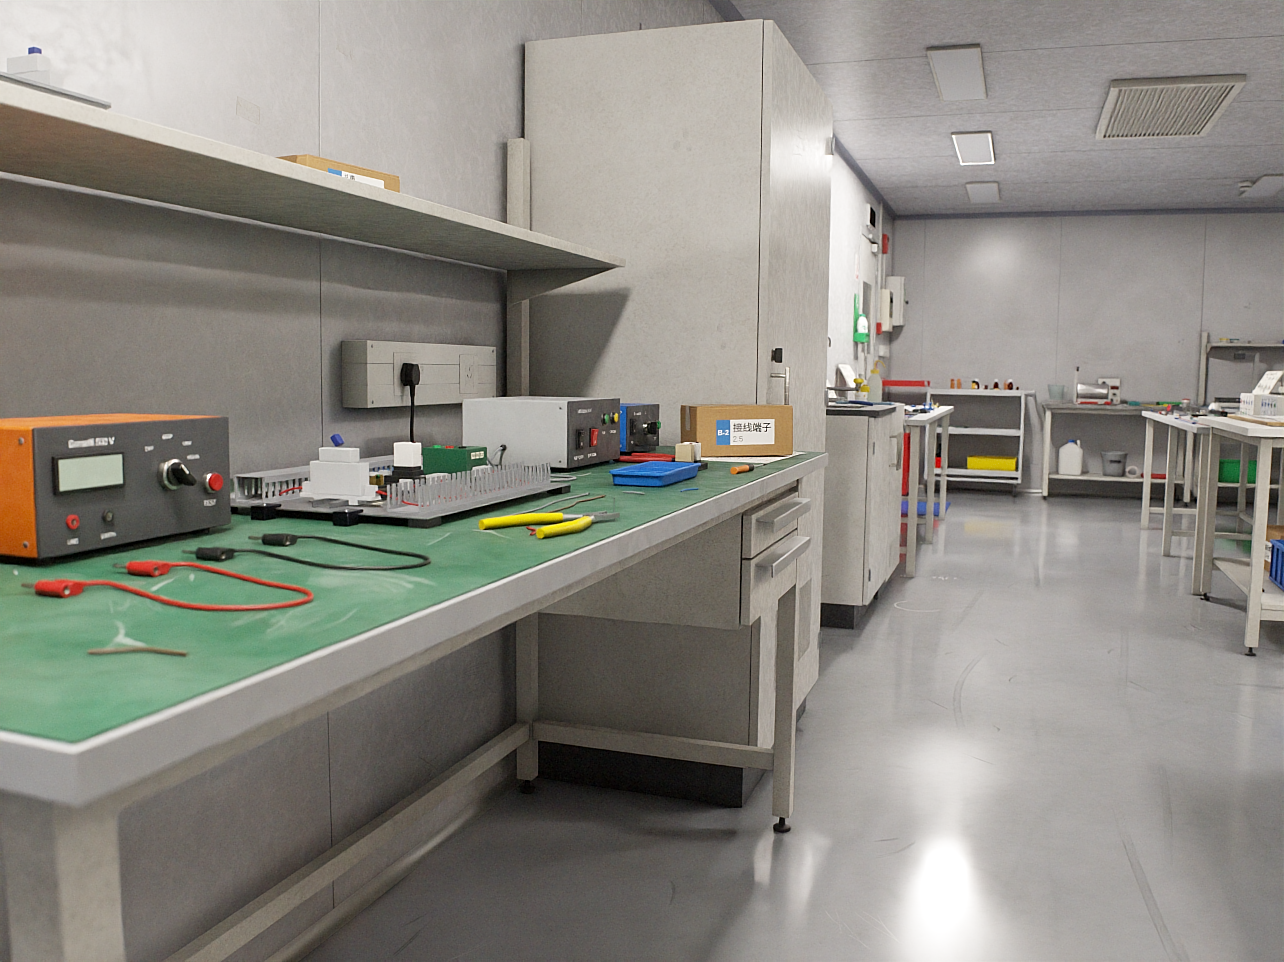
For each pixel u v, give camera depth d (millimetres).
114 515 965
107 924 560
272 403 1755
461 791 2425
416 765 2234
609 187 2502
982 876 2181
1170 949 1886
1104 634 4259
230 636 680
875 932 1958
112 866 563
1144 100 5285
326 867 1817
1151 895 2091
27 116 962
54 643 653
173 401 1544
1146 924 1977
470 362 2268
